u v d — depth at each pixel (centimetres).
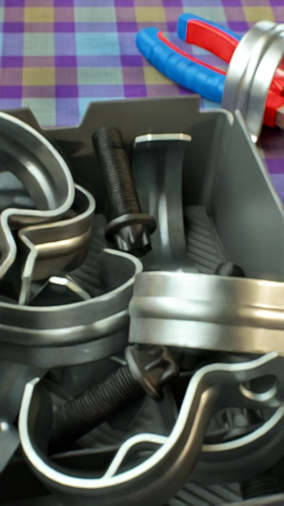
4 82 62.3
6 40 66.1
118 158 46.7
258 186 44.6
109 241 46.1
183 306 34.2
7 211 40.6
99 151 47.1
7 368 42.0
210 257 49.8
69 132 48.7
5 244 39.4
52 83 62.4
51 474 33.2
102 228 51.2
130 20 68.8
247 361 44.4
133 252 45.1
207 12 70.1
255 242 45.1
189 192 52.5
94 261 49.2
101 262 44.3
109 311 38.9
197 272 46.0
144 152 48.7
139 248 44.8
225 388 35.5
